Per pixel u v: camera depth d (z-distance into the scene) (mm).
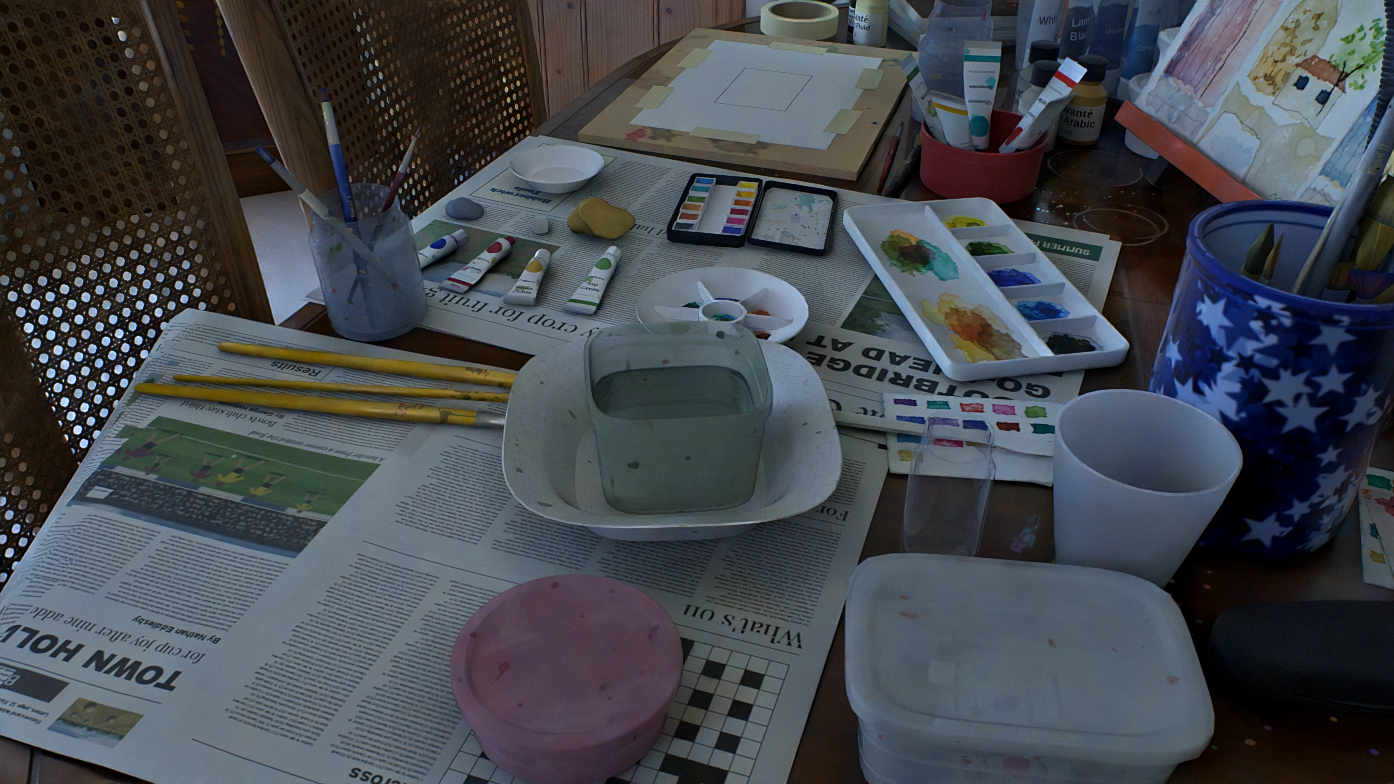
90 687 581
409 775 540
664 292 890
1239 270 696
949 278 934
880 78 1314
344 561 656
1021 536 686
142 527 681
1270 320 592
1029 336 853
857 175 1109
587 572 654
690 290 901
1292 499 641
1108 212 1054
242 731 558
